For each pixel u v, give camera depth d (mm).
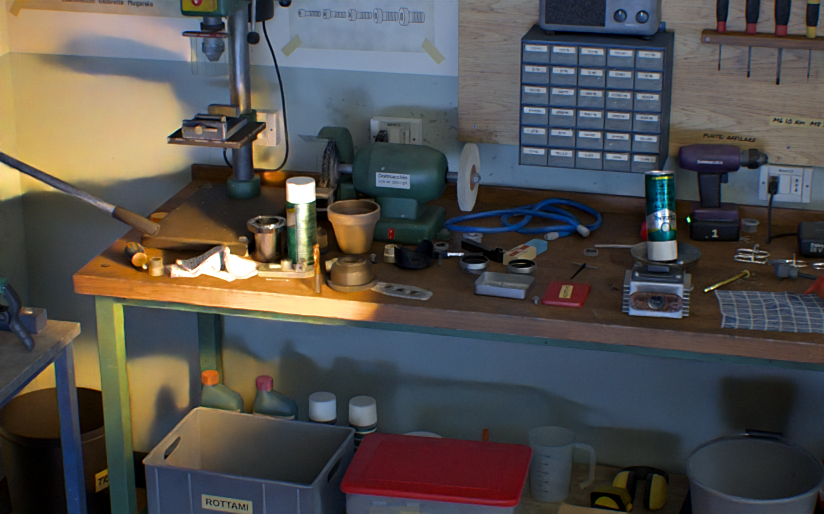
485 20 3823
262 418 4000
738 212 3696
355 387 4273
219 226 3743
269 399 4035
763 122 3737
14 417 4208
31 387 4487
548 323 3308
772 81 3700
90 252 4339
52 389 4259
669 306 3286
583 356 4079
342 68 3984
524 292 3393
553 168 3934
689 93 3758
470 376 4177
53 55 4171
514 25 3809
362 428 3988
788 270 3481
